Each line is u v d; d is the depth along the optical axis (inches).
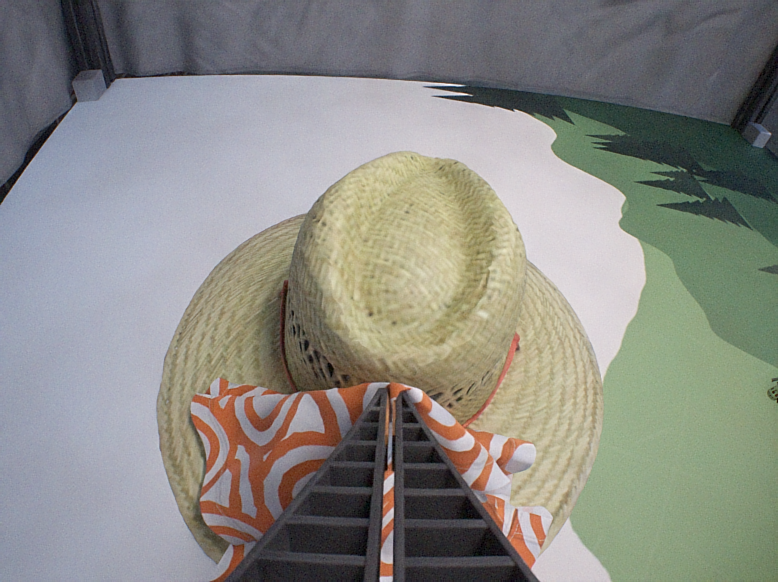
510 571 3.73
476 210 10.40
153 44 25.44
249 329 13.47
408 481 5.36
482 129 25.89
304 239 9.82
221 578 9.94
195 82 26.48
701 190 25.07
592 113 29.72
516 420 12.58
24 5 18.02
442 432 8.28
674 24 27.29
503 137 25.57
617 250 20.11
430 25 27.33
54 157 20.37
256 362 12.71
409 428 6.38
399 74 29.08
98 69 24.21
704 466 13.46
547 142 25.90
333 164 21.85
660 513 12.35
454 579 3.76
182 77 26.85
